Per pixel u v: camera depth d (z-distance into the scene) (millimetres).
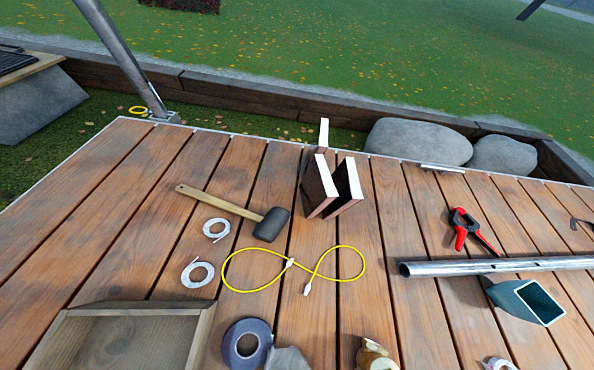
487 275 528
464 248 570
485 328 447
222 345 350
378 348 356
